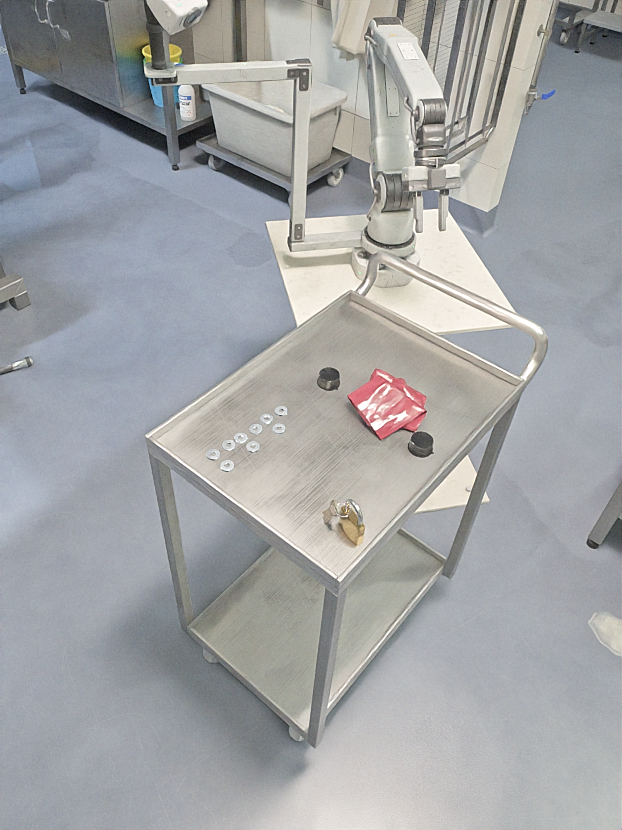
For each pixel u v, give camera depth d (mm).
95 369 2458
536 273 2991
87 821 1488
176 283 2831
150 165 3511
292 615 1673
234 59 3581
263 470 1147
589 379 2533
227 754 1591
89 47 3389
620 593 1925
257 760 1585
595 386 2508
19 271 2841
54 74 3701
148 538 1982
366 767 1585
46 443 2211
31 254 2928
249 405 1250
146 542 1972
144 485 2112
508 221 3282
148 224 3130
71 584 1872
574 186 3547
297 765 1581
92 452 2194
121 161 3527
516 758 1613
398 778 1572
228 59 3607
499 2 2591
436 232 1935
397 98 1592
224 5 3435
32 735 1602
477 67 2736
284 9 3220
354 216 1976
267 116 3040
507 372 1312
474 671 1752
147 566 1919
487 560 1980
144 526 2010
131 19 3292
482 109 2856
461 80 2402
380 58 1531
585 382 2521
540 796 1559
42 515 2021
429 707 1685
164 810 1508
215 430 1204
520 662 1774
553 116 4138
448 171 1406
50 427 2259
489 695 1711
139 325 2636
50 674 1701
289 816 1510
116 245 3002
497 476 2196
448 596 1895
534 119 4098
